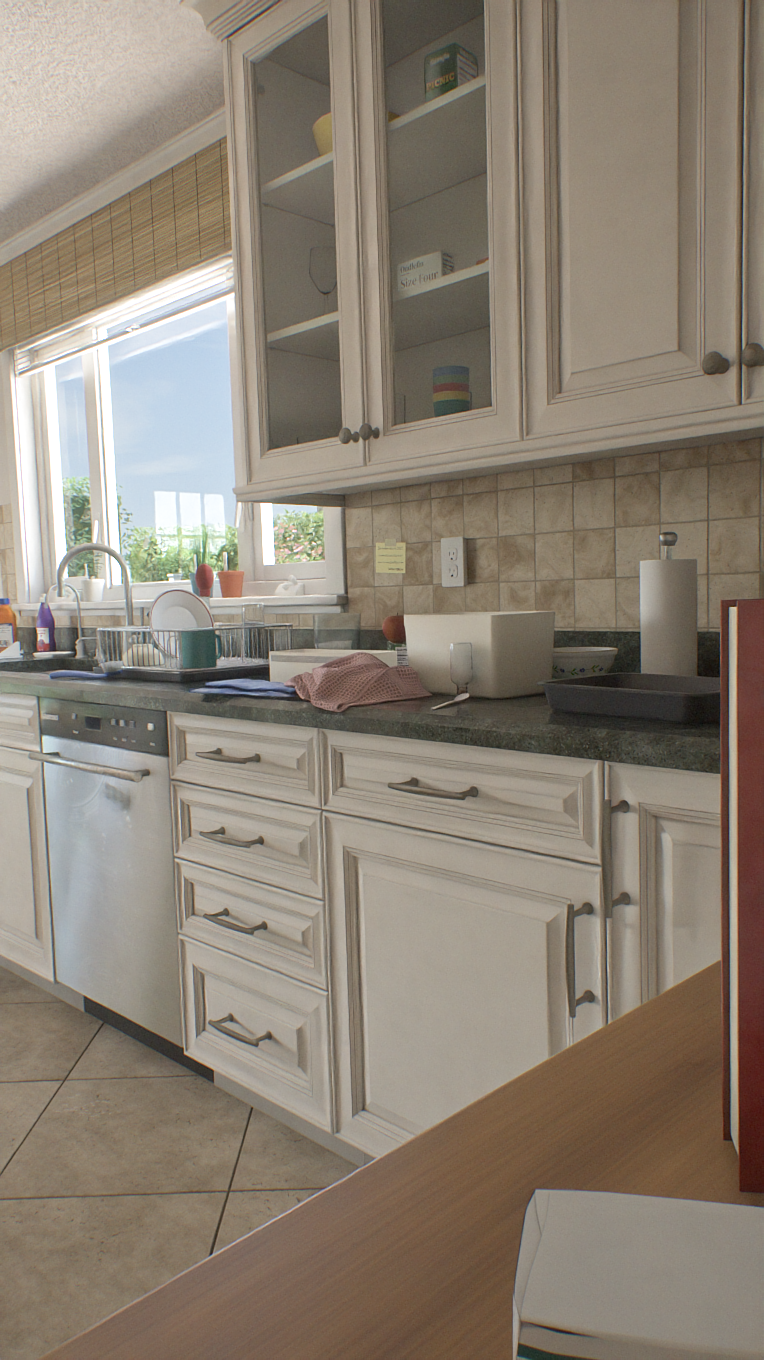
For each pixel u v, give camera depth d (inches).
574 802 56.34
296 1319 13.45
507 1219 15.41
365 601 101.82
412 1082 67.23
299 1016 76.09
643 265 62.33
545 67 66.15
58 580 126.92
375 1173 16.72
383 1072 69.22
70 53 97.08
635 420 63.47
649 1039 21.32
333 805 70.71
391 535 98.41
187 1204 72.68
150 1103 87.27
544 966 58.42
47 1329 60.87
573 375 66.78
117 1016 101.74
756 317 57.72
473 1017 62.77
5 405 154.42
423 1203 15.87
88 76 101.34
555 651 75.50
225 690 78.13
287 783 74.16
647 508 78.32
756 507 72.15
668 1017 22.37
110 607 135.34
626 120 62.36
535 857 58.07
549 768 56.98
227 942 81.64
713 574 74.89
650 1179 16.34
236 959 80.52
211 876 82.50
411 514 96.26
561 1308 8.82
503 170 69.32
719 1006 22.88
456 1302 13.68
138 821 89.74
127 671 97.84
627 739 52.07
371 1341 13.02
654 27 60.58
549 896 57.73
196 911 84.91
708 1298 8.90
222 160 108.03
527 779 58.68
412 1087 67.28
